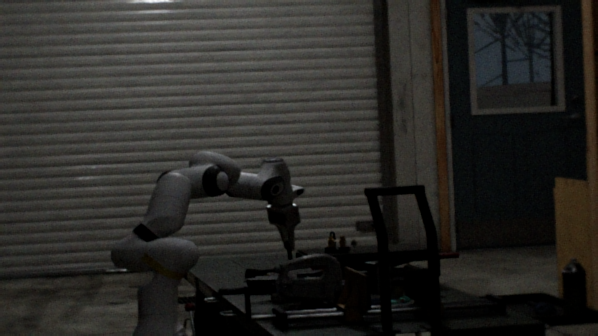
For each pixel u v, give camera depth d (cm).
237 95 988.3
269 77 990.6
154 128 979.6
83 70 969.5
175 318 441.3
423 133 1016.9
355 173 1004.1
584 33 714.2
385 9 1006.1
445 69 1015.6
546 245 1037.2
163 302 438.6
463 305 433.0
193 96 983.5
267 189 491.3
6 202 966.1
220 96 986.3
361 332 411.8
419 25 1010.8
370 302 422.2
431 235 410.5
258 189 491.5
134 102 976.6
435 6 1009.9
